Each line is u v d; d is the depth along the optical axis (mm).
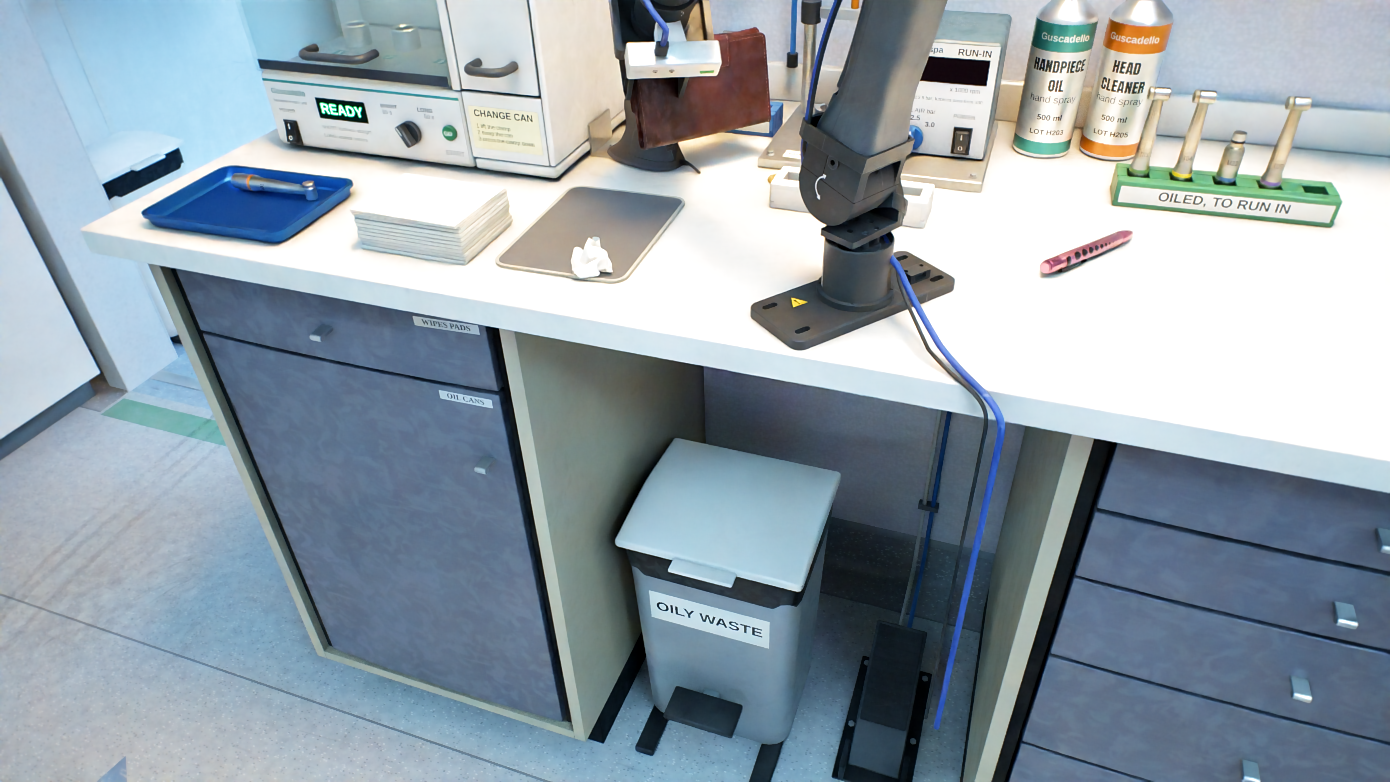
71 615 1725
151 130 2565
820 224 966
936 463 1568
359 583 1354
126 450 2118
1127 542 840
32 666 1633
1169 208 965
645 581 1302
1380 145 1061
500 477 1101
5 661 1643
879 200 775
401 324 1003
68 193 2064
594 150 1133
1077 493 825
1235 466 756
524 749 1475
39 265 2043
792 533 1246
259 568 1809
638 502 1305
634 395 1318
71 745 1503
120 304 2237
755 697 1382
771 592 1216
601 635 1372
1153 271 868
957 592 1709
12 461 2097
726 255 916
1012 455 1505
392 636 1411
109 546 1869
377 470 1173
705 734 1488
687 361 816
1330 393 709
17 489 2019
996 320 806
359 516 1249
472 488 1130
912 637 1445
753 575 1203
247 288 1057
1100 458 810
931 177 1027
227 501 1969
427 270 908
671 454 1391
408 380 1052
